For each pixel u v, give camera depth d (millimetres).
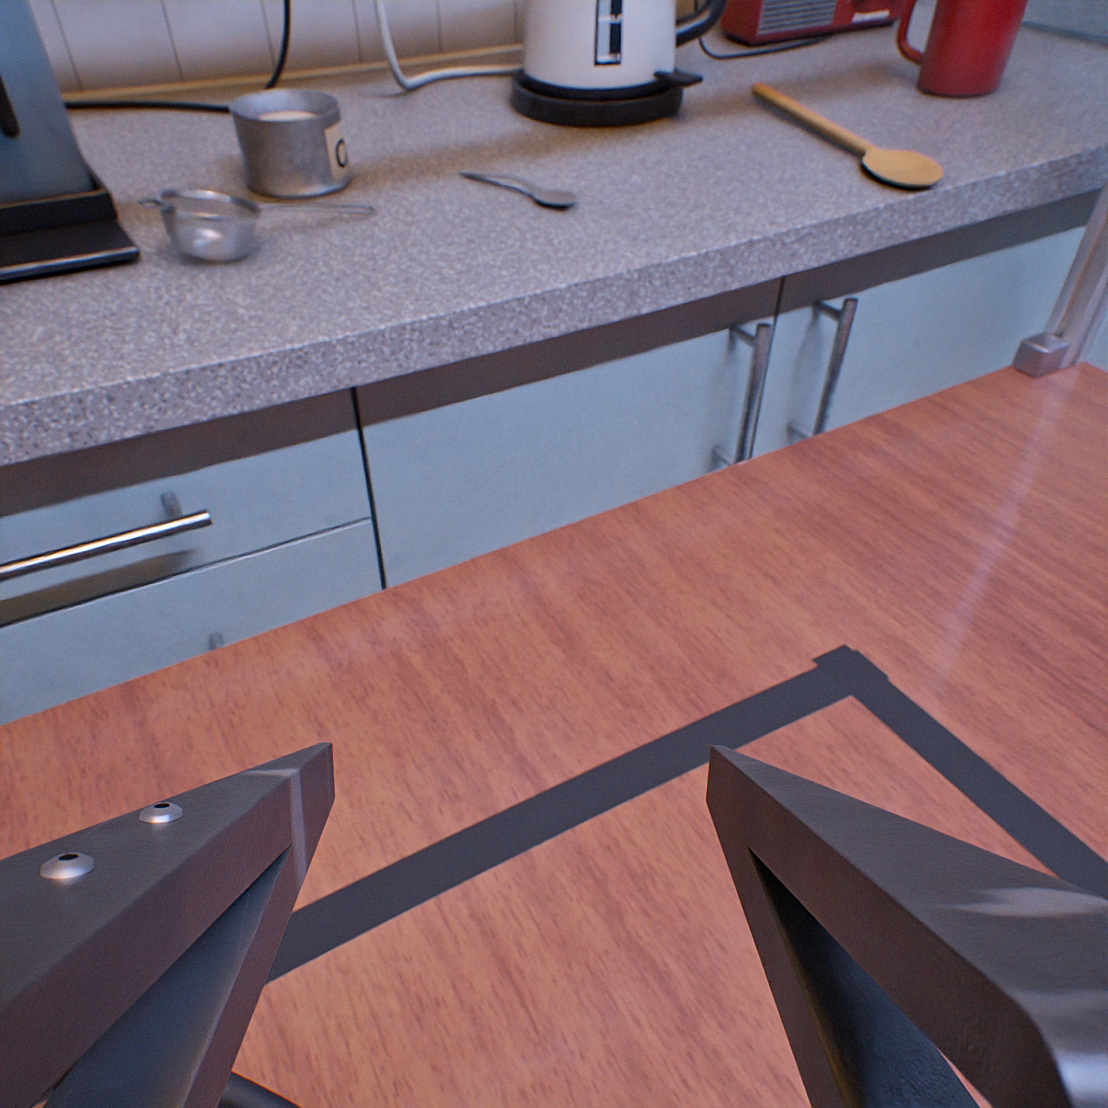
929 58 996
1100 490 739
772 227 761
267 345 618
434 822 514
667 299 741
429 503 800
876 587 657
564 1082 417
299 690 589
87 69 1013
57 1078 76
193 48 1043
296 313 654
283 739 559
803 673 595
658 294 734
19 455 582
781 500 735
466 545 849
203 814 107
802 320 882
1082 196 963
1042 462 768
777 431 958
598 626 629
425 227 772
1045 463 767
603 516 722
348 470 743
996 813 518
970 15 951
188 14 1025
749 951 459
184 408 610
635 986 447
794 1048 113
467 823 513
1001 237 944
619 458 875
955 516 717
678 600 648
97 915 82
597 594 654
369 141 934
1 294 671
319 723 568
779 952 116
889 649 611
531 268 710
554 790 529
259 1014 441
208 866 100
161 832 101
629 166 876
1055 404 834
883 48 1155
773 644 615
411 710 575
